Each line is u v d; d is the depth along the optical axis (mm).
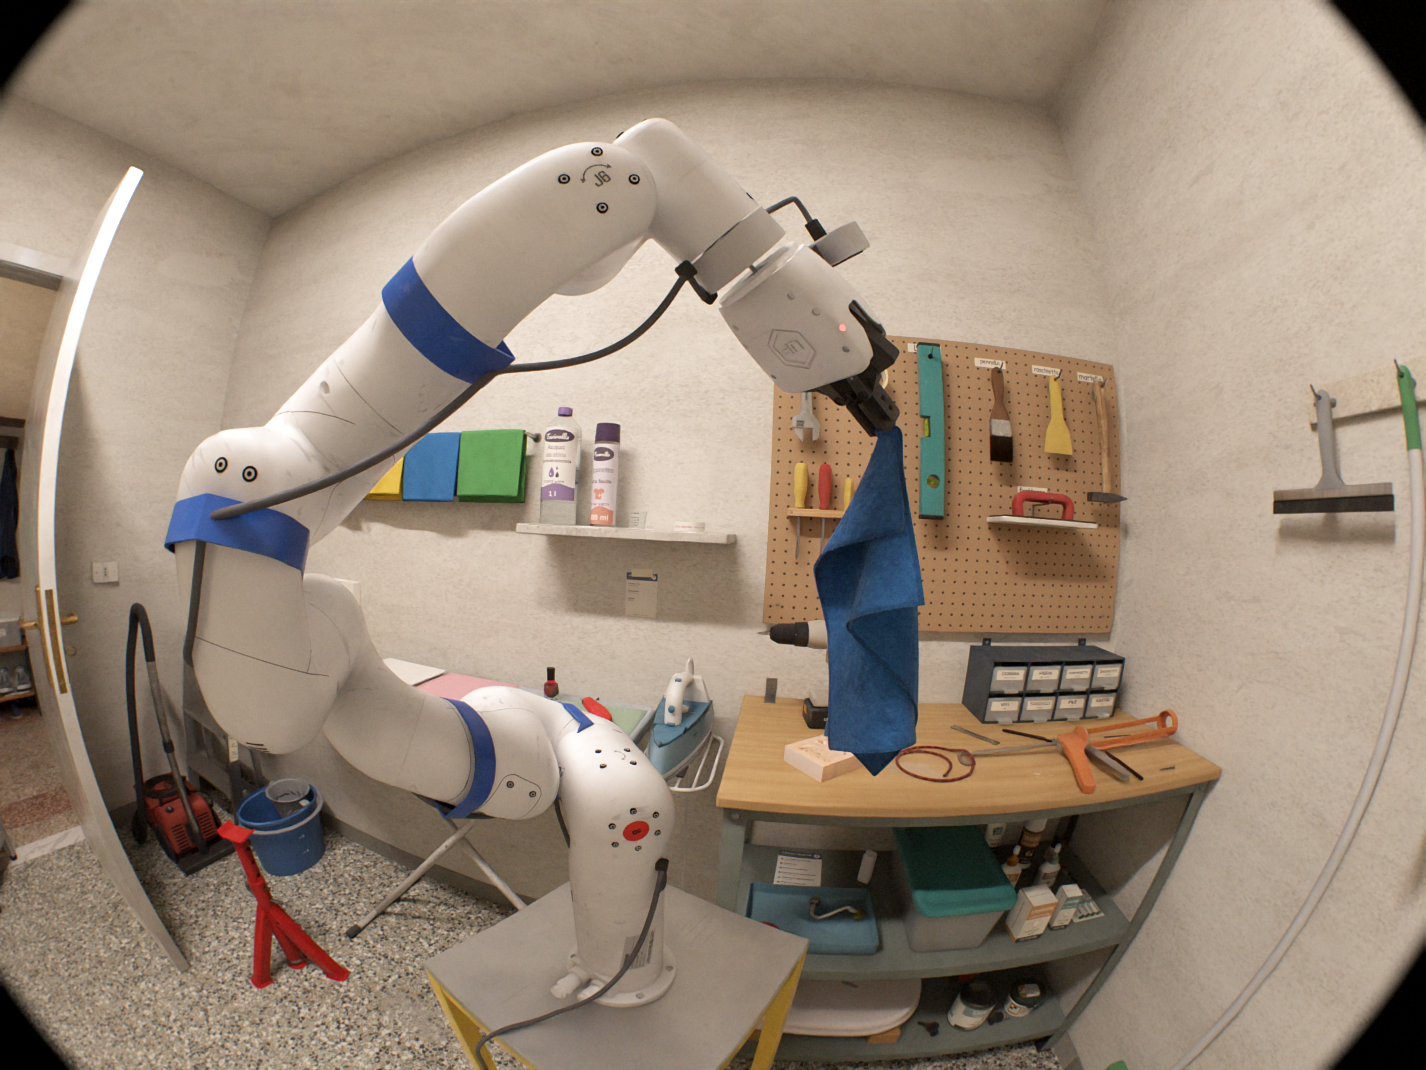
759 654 1071
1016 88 841
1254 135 249
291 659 194
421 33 715
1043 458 932
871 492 389
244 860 659
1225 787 457
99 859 499
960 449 967
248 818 1034
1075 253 908
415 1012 685
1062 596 928
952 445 970
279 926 667
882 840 1023
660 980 386
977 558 965
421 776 290
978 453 960
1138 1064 258
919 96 958
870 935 702
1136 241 724
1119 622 913
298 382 1327
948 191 964
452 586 1205
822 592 450
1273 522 451
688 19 808
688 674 964
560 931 458
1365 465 241
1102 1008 469
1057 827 917
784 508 1035
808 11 746
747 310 334
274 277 1383
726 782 667
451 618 1208
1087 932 560
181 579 161
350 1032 536
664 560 1104
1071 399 914
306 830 1125
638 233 232
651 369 1103
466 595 1197
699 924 495
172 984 338
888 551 360
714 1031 319
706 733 931
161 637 1165
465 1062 574
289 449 197
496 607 1182
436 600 1216
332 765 1331
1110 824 762
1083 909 620
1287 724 357
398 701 302
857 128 997
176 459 1232
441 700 337
